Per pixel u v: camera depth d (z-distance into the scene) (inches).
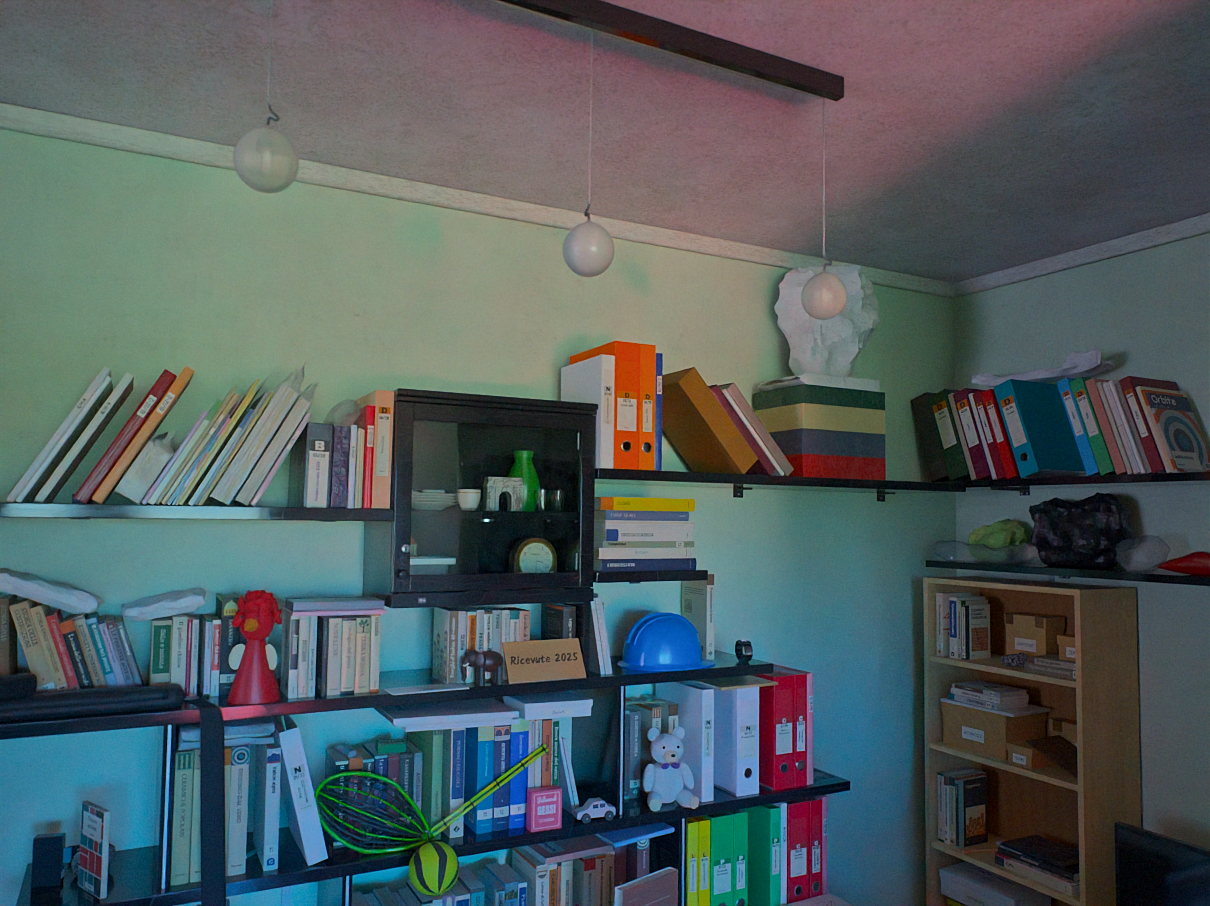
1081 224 111.92
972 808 125.32
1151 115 81.95
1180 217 108.92
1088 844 106.50
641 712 105.90
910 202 105.00
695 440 108.65
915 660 133.32
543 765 93.69
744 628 119.13
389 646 97.15
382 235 98.91
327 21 68.10
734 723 104.20
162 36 70.55
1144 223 111.25
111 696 74.48
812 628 124.50
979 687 123.07
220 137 89.34
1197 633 106.93
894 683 131.15
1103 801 108.17
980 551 128.35
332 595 94.62
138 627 86.07
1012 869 116.00
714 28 68.38
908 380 135.35
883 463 117.20
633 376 97.83
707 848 101.15
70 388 84.37
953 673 130.08
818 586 125.35
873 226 113.69
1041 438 117.30
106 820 74.21
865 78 75.79
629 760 102.31
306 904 91.97
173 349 88.62
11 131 83.13
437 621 93.08
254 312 92.31
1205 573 98.64
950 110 81.47
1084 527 113.31
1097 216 108.95
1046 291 126.47
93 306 85.57
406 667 97.91
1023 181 98.12
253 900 89.66
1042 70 74.08
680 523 101.00
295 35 70.15
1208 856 94.77
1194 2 64.18
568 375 103.29
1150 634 111.81
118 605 85.37
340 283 96.53
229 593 89.96
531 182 100.26
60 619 79.20
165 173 89.03
